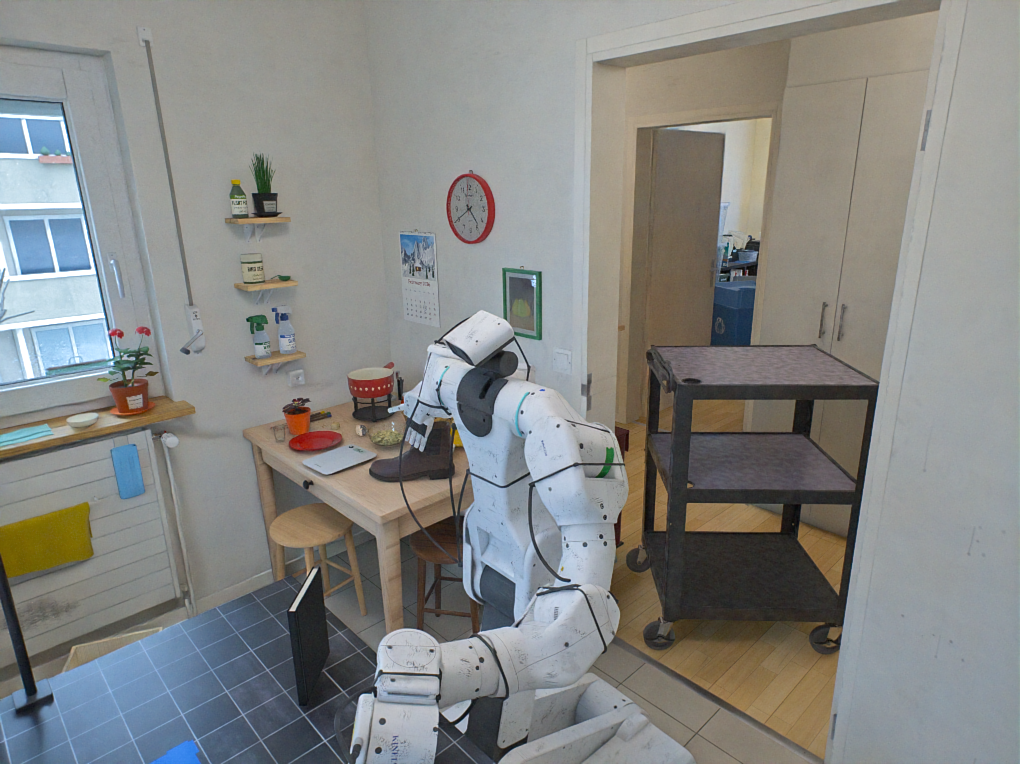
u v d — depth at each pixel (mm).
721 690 2262
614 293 2240
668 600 2372
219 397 2621
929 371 1404
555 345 2323
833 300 2977
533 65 2129
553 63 2068
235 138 2471
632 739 1608
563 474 1018
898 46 2618
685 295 4960
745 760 1991
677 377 2242
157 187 2324
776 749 2028
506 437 1183
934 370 1396
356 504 2057
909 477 1479
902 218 2711
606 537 1017
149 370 2535
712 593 2473
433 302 2795
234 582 2825
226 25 2377
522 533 1279
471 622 2381
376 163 2897
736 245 8009
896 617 1563
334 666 1378
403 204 2814
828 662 2387
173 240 2393
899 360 1449
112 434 2381
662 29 1761
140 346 2478
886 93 2662
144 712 1271
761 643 2489
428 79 2522
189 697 1305
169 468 2489
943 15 1320
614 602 974
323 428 2688
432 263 2742
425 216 2718
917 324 1407
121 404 2335
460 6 2314
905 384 1450
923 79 2564
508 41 2185
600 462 1076
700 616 2388
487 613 1423
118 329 2325
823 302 2968
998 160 1241
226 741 1199
